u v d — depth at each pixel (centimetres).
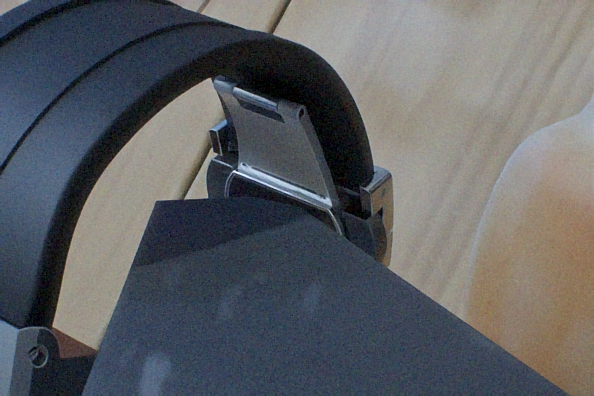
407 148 36.1
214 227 12.2
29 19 12.4
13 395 10.5
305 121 14.8
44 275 10.6
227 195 16.8
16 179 11.0
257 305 10.0
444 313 9.7
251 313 9.9
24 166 11.1
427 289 34.6
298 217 12.4
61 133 11.2
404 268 35.1
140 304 10.2
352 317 9.7
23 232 10.7
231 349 9.2
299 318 9.7
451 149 35.6
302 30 38.8
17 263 10.6
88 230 40.0
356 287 10.3
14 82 11.7
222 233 12.0
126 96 11.2
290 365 8.9
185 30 12.5
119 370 8.9
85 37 12.1
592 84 34.4
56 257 10.7
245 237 11.8
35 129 11.3
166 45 12.1
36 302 10.5
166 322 9.8
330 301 10.0
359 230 15.8
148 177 39.6
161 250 11.6
